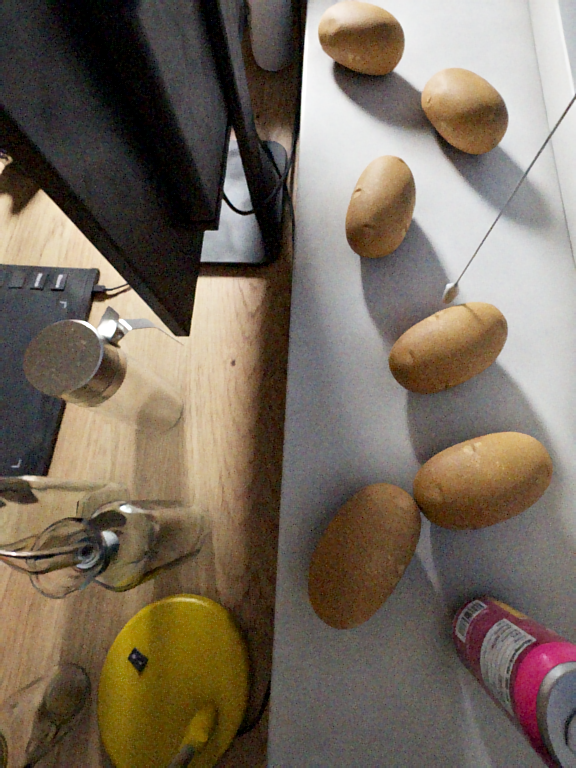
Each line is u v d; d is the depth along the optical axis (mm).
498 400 402
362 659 336
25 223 630
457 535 364
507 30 564
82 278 586
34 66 203
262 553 474
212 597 461
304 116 525
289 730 323
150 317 574
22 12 196
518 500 317
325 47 525
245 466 506
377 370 415
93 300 585
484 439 343
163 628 435
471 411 399
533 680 218
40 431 517
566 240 458
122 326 370
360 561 301
